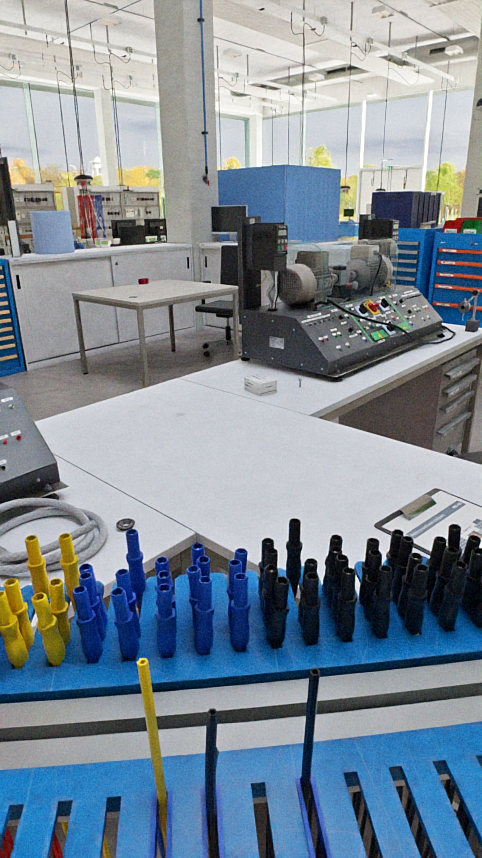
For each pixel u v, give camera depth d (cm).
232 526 103.1
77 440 143.4
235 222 576.4
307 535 99.8
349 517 105.3
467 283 432.0
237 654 28.1
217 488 117.3
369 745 23.0
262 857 112.9
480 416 356.7
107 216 1426.5
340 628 28.9
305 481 119.7
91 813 20.4
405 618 29.5
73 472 125.6
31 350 480.9
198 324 624.8
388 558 31.7
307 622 28.4
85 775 21.9
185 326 611.1
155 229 954.0
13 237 451.5
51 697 26.2
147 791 21.3
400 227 456.1
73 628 30.0
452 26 1544.0
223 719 25.6
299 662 27.5
